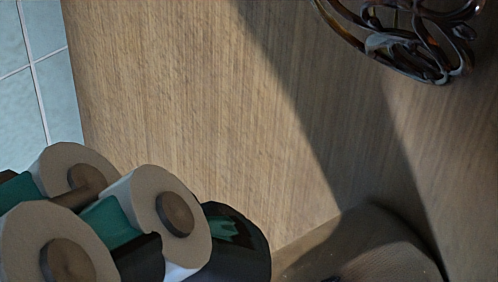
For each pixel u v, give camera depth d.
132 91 0.477
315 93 0.318
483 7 0.226
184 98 0.421
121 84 0.486
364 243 0.298
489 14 0.226
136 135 0.507
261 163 0.385
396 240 0.300
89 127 0.579
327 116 0.319
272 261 0.299
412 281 0.295
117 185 0.061
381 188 0.312
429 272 0.299
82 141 0.605
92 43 0.494
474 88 0.245
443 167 0.275
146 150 0.505
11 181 0.072
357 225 0.306
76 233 0.052
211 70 0.381
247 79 0.357
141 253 0.056
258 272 0.069
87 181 0.076
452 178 0.274
